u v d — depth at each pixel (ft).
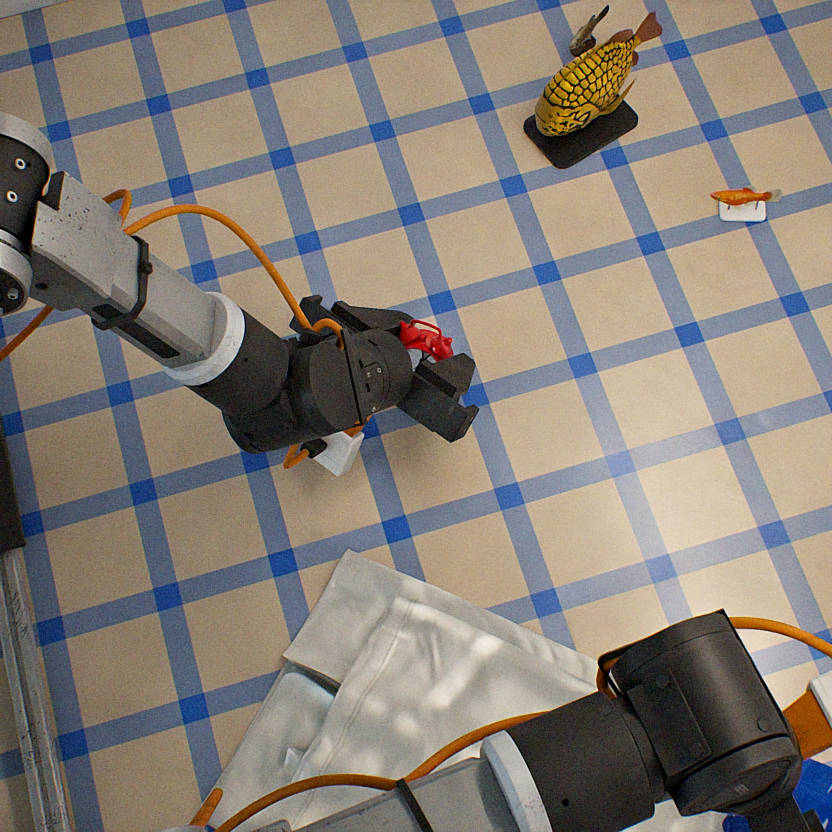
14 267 2.735
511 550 3.878
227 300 3.185
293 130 4.464
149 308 2.999
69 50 4.632
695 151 4.363
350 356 3.387
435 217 4.312
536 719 2.307
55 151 4.475
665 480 3.938
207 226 4.338
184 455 4.037
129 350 4.180
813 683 2.663
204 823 2.610
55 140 4.492
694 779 2.252
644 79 4.479
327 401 3.332
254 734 3.697
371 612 3.811
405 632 3.768
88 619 3.856
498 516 3.919
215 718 3.731
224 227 4.334
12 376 4.164
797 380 4.040
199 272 4.275
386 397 3.667
